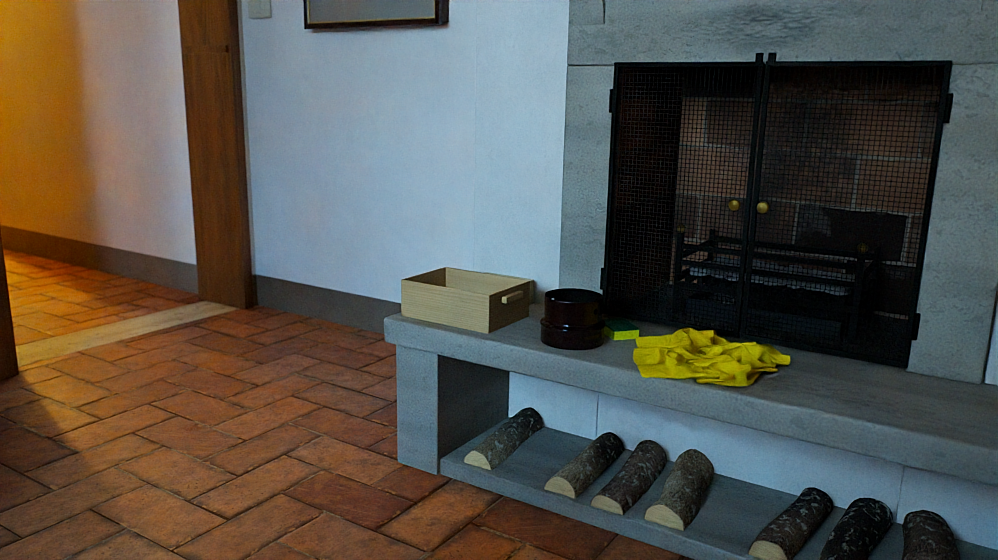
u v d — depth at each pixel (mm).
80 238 3800
